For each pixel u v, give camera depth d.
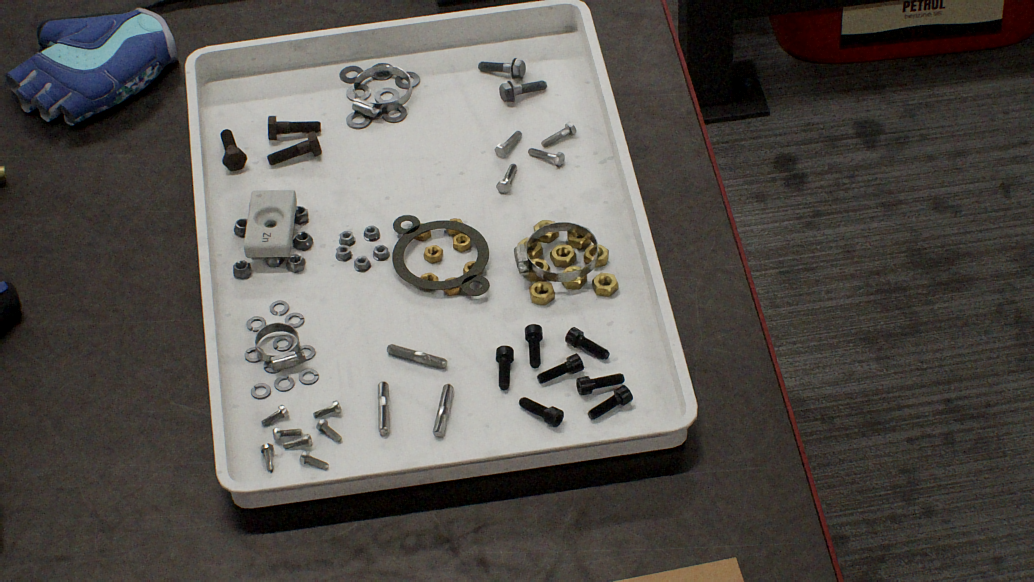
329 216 1.783
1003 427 2.651
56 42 1.913
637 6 1.947
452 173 1.810
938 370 2.715
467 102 1.866
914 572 2.515
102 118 1.880
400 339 1.692
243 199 1.800
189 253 1.768
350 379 1.667
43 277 1.757
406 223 1.774
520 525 1.574
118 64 1.879
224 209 1.794
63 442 1.642
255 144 1.843
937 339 2.749
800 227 2.888
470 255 1.748
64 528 1.588
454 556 1.559
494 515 1.581
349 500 1.596
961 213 2.894
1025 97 3.039
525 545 1.562
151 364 1.690
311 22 1.951
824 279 2.825
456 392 1.654
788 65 3.100
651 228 1.765
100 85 1.869
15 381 1.684
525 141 1.832
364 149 1.833
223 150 1.840
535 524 1.574
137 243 1.778
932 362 2.725
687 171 1.806
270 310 1.715
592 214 1.772
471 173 1.809
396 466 1.576
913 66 3.089
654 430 1.588
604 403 1.630
